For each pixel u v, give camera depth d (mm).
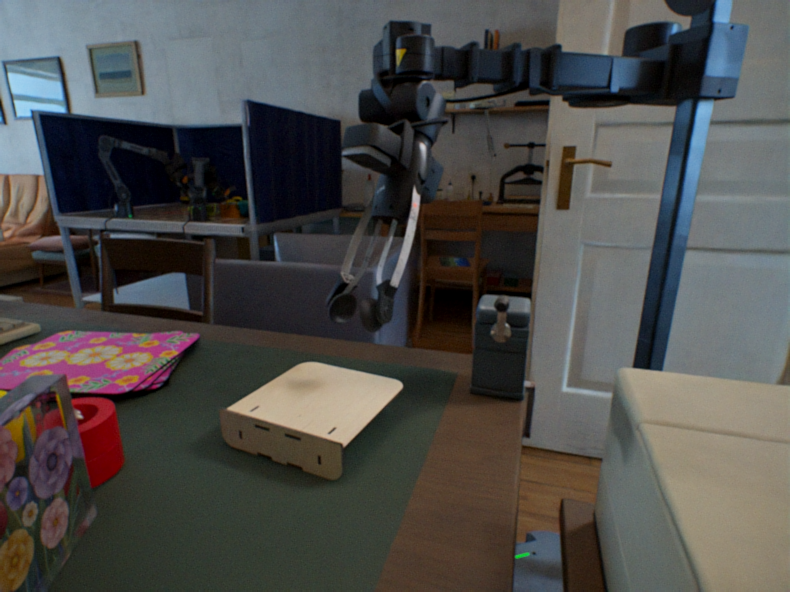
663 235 761
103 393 546
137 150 2533
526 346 541
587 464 1645
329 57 3554
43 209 4184
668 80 691
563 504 432
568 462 1656
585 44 1333
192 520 370
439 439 482
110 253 1172
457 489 407
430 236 2611
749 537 196
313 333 1507
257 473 427
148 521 369
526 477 1576
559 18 1353
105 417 411
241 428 454
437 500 393
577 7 1314
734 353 1444
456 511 381
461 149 3452
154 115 4153
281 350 713
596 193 1442
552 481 1556
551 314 1575
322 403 482
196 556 336
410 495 399
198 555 337
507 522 369
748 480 232
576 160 1367
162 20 3878
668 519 219
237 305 1549
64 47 4237
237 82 3832
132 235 3658
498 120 3322
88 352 663
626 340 1530
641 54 729
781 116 1247
